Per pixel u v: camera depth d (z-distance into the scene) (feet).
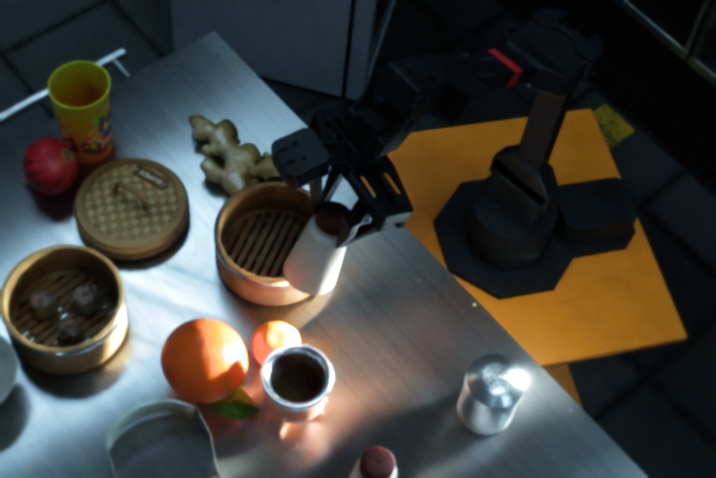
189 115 5.458
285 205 5.138
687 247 8.497
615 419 7.689
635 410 7.736
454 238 5.796
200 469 4.515
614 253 5.860
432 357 4.867
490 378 4.501
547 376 4.860
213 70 5.619
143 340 4.801
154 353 4.772
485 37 9.469
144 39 9.169
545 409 4.776
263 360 4.668
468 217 5.710
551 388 4.831
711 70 8.590
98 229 4.965
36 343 4.707
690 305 8.224
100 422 4.586
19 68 8.913
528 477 4.606
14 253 4.974
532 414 4.759
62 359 4.555
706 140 9.571
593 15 9.803
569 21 9.731
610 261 5.831
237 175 5.155
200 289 4.955
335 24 8.323
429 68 3.901
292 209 5.149
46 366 4.612
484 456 4.641
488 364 4.537
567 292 5.711
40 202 5.128
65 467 4.469
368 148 3.892
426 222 5.870
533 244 5.570
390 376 4.804
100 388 4.666
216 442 4.582
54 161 4.980
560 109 4.972
